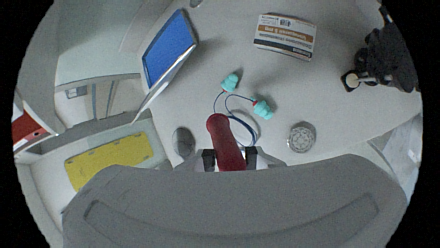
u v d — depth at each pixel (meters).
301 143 0.192
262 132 0.243
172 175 0.064
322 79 0.154
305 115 0.188
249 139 0.263
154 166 2.061
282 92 0.201
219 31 0.227
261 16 0.150
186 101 0.335
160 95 0.397
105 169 0.066
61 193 0.583
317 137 0.183
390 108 0.068
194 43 0.255
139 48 0.419
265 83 0.214
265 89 0.217
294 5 0.129
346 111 0.140
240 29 0.203
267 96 0.219
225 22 0.213
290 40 0.142
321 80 0.156
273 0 0.145
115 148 1.561
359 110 0.123
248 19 0.187
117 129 1.682
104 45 0.295
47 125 0.097
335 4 0.076
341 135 0.154
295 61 0.172
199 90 0.301
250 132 0.233
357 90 0.118
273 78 0.203
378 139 0.182
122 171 0.066
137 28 0.310
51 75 0.106
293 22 0.128
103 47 0.301
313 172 0.051
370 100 0.103
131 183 0.056
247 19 0.188
